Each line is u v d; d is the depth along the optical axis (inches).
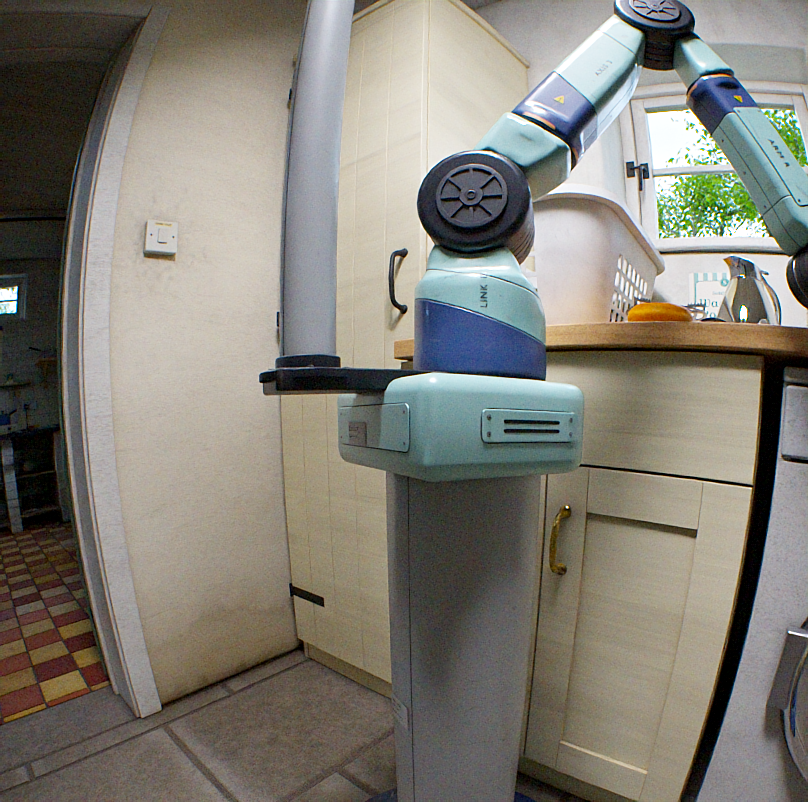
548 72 40.09
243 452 50.37
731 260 27.95
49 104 44.77
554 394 16.61
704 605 25.18
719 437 22.79
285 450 51.68
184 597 47.52
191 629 48.70
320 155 13.04
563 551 30.27
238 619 53.53
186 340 42.15
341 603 51.04
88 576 43.91
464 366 17.09
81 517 41.85
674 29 11.05
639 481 26.20
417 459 14.99
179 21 25.84
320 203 13.63
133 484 41.04
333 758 41.33
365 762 40.99
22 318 127.75
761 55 25.59
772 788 24.02
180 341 41.67
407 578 19.31
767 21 20.68
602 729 31.39
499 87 38.08
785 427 20.49
